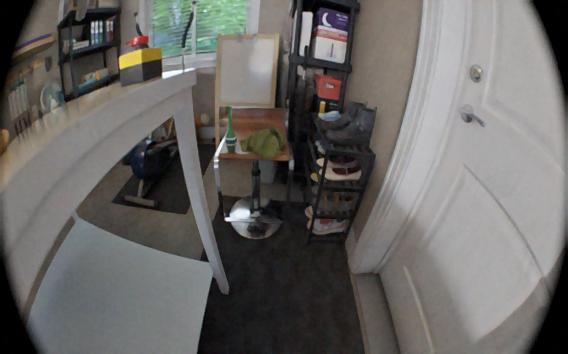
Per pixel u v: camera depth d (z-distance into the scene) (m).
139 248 0.674
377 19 0.725
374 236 0.794
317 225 1.096
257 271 0.944
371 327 0.694
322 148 1.146
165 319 0.472
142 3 1.212
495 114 0.262
